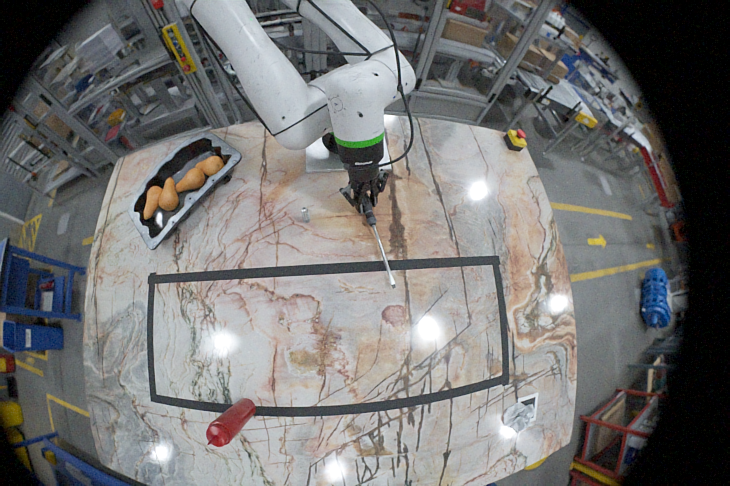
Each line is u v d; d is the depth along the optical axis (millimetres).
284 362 541
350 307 568
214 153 673
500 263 587
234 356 544
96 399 499
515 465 445
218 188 648
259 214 625
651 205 1492
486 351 535
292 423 507
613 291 1401
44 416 1149
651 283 1181
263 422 507
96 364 527
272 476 470
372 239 605
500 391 507
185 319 564
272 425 505
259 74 331
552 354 520
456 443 481
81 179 1778
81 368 1317
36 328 1059
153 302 574
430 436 490
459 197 633
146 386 520
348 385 527
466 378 521
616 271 1447
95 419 481
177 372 532
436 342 545
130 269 597
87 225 1623
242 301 574
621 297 1381
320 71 431
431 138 684
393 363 537
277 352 546
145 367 532
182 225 624
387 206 625
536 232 609
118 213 645
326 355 544
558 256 590
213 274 589
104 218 644
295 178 648
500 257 591
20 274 928
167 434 489
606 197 1664
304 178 647
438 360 535
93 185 1736
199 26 268
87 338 546
